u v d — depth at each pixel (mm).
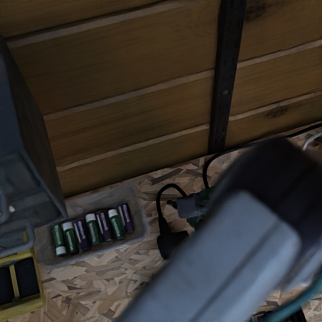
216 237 214
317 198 215
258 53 593
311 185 219
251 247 210
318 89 731
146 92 584
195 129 712
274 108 736
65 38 460
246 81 640
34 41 451
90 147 650
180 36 515
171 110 639
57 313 655
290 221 213
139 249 698
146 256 694
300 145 783
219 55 555
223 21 503
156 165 768
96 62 505
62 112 566
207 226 217
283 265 208
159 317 210
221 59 558
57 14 431
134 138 670
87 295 667
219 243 213
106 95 562
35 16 425
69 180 712
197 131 715
